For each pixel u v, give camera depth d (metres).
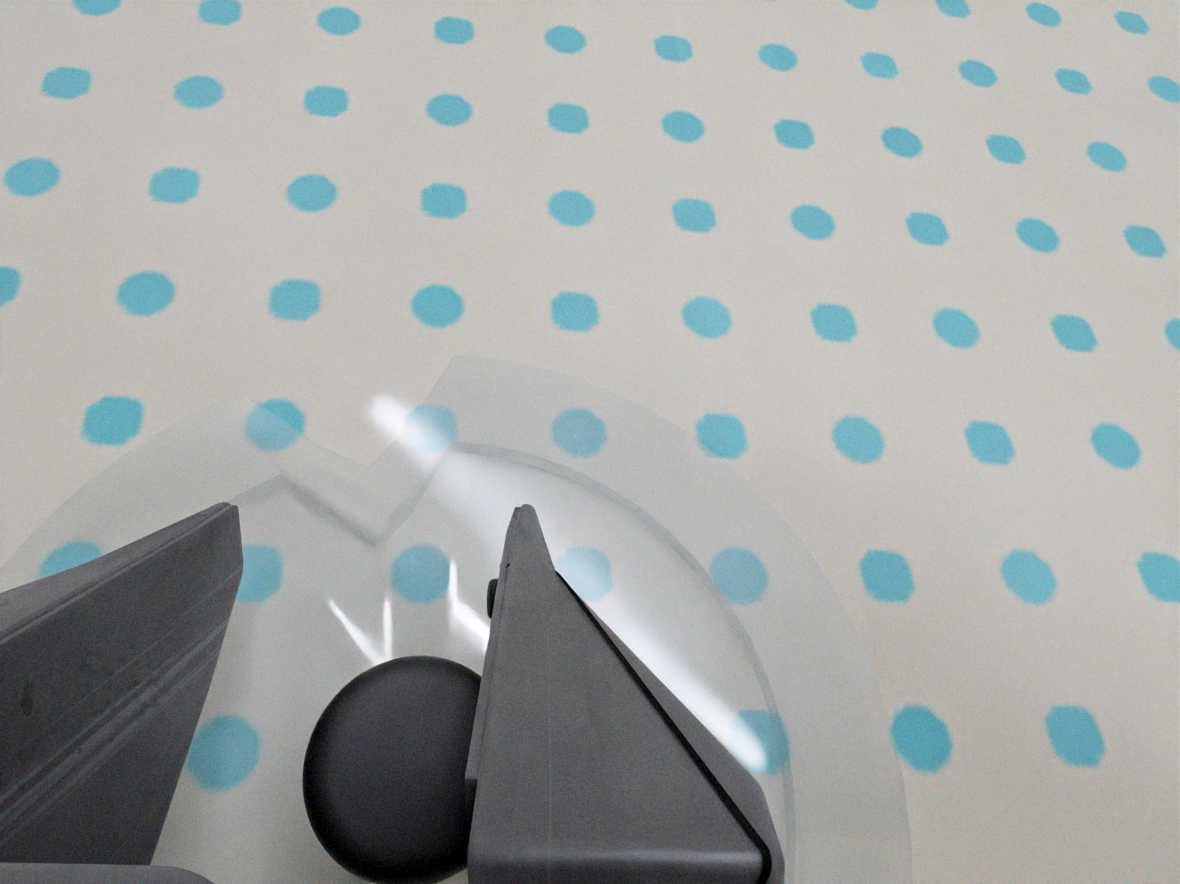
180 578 0.112
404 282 0.182
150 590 0.105
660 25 0.233
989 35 0.249
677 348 0.182
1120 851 0.144
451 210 0.193
